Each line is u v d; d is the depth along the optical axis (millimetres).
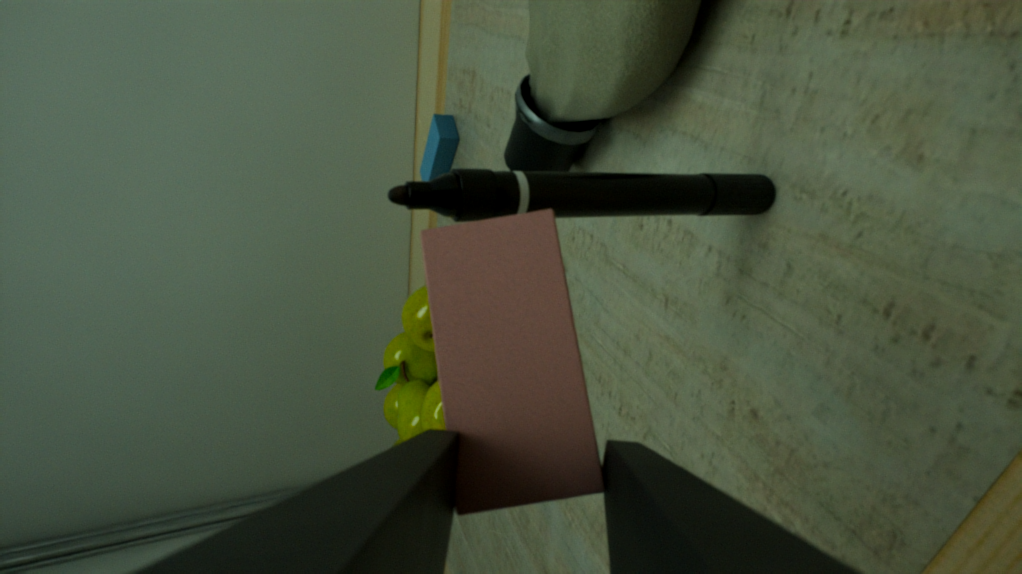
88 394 728
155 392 764
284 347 808
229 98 621
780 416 204
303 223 726
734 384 224
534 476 102
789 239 194
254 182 677
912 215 156
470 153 515
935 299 152
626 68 219
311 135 675
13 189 585
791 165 191
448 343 108
